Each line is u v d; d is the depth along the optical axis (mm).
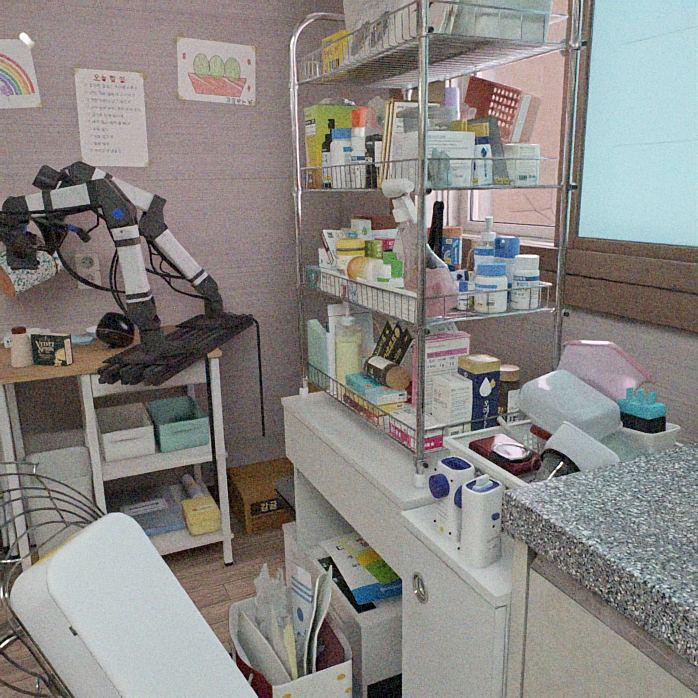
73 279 2203
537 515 751
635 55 1277
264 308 2511
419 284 1042
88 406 1864
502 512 960
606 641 703
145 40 2136
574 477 837
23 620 699
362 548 1577
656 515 739
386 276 1185
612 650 696
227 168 2337
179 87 2210
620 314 1340
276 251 2481
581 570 696
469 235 2029
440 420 1181
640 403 989
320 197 2508
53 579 682
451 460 994
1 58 1981
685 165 1208
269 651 1194
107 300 2264
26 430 2246
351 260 1328
